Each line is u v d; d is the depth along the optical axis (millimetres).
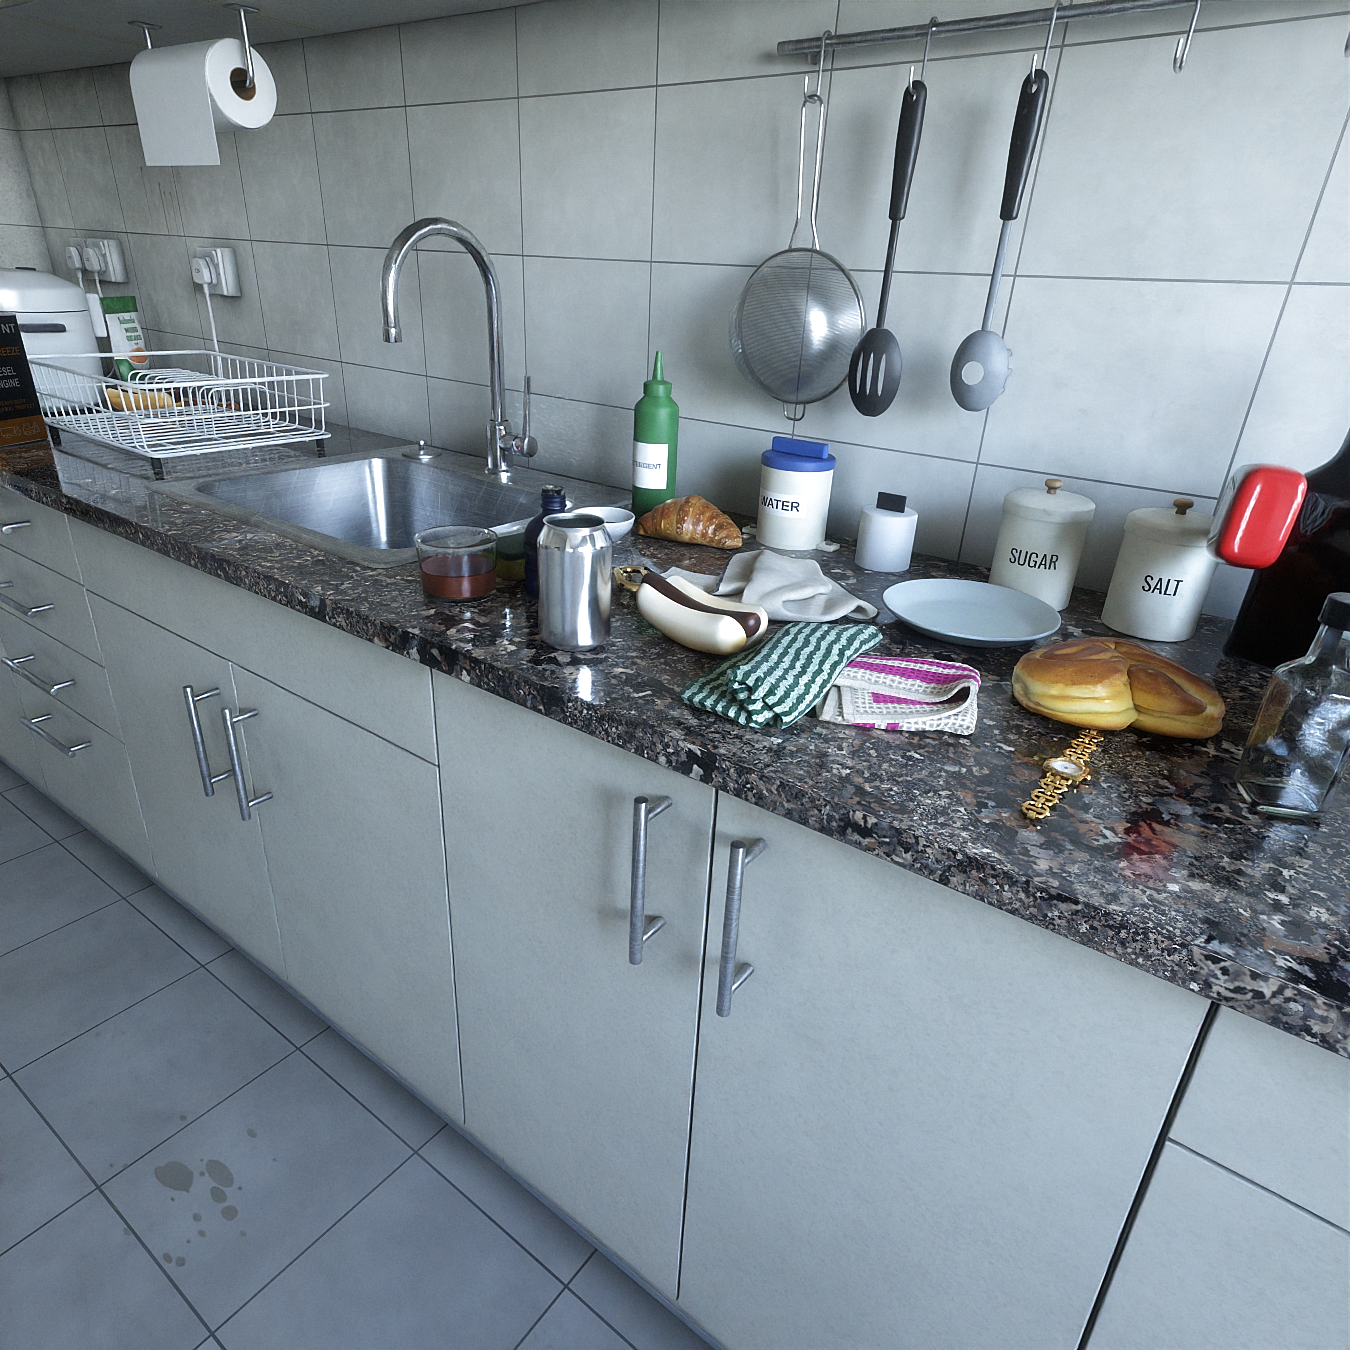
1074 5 836
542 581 768
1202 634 902
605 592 776
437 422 1607
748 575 1014
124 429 1629
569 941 900
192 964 1634
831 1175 772
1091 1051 581
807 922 695
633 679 751
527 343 1418
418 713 934
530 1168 1105
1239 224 843
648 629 855
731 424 1238
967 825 571
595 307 1315
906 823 570
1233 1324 584
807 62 1028
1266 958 471
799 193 1033
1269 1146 531
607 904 842
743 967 746
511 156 1321
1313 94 788
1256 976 464
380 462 1515
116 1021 1512
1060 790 606
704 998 800
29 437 1484
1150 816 590
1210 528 777
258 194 1706
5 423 1442
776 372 1061
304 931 1297
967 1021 632
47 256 2286
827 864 664
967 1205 688
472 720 879
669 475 1201
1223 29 810
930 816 579
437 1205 1241
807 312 1014
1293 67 791
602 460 1401
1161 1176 580
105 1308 1116
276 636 1065
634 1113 927
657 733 672
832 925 680
